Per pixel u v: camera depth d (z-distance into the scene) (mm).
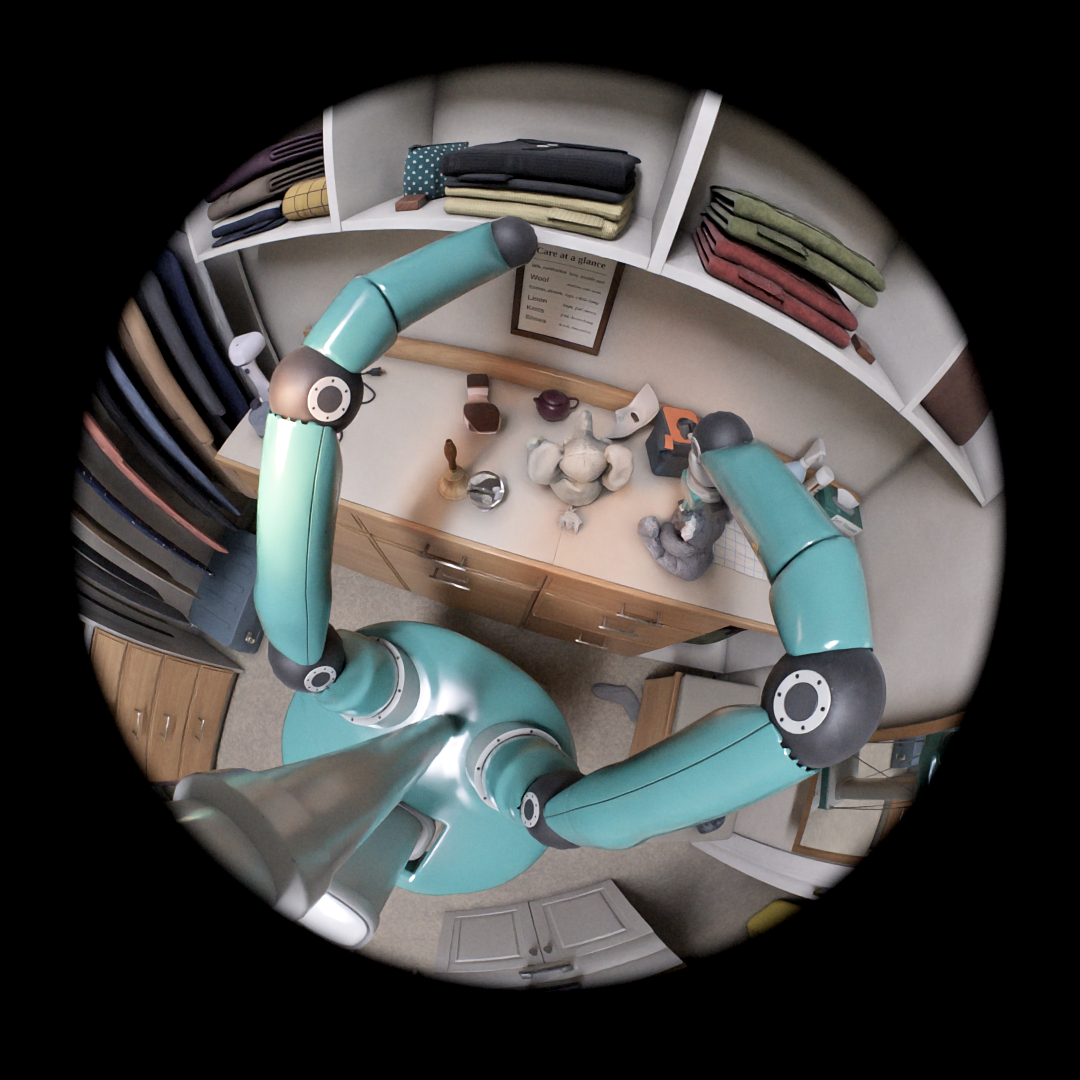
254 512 1577
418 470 796
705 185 401
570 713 1390
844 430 749
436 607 1531
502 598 1080
